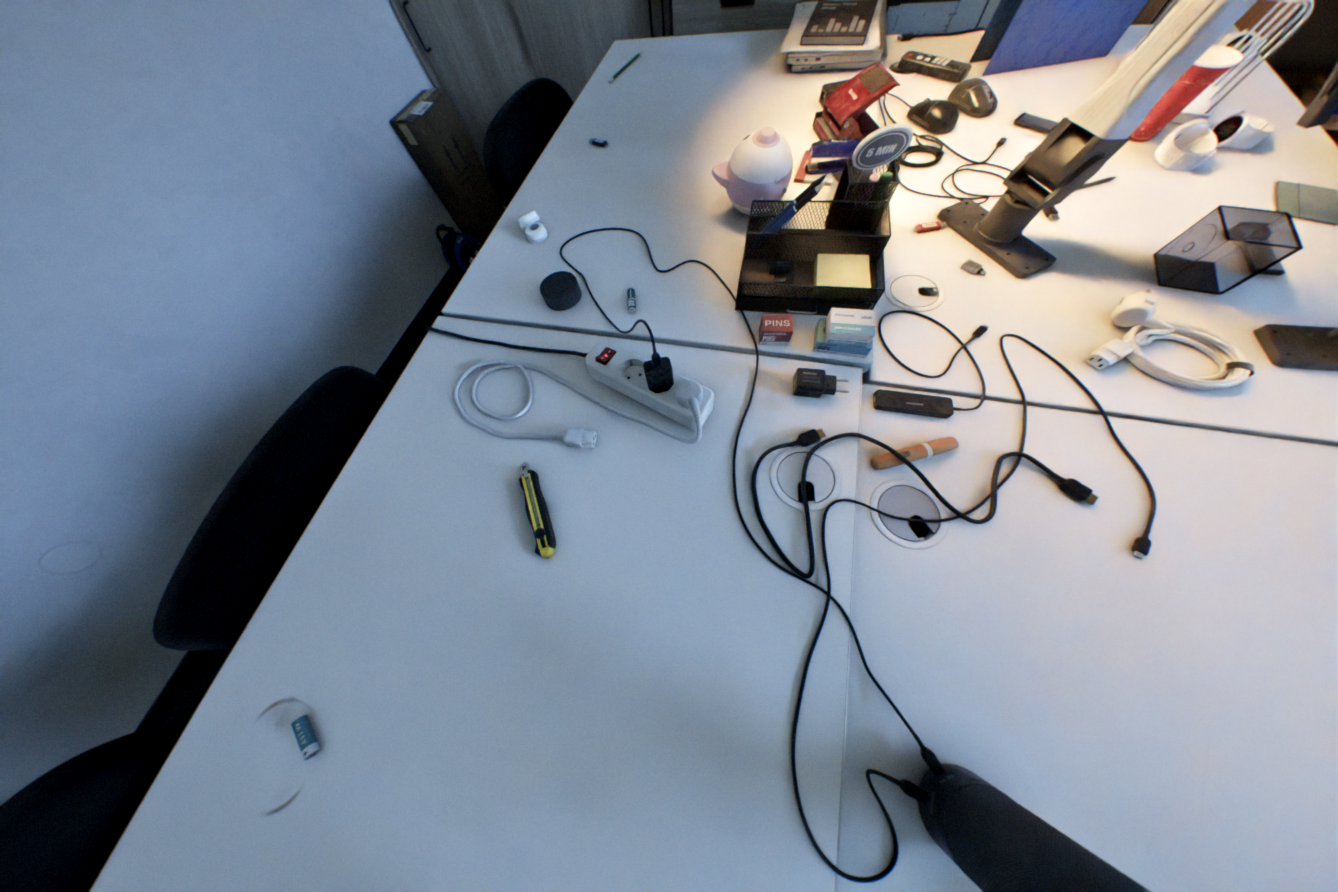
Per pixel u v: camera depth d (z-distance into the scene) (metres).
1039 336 0.490
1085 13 0.678
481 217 1.755
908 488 0.433
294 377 1.271
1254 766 0.298
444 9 1.273
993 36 0.750
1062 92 0.708
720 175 0.587
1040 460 0.427
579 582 0.421
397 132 1.398
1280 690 0.315
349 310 1.397
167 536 1.044
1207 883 0.274
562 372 0.555
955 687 0.349
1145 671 0.334
